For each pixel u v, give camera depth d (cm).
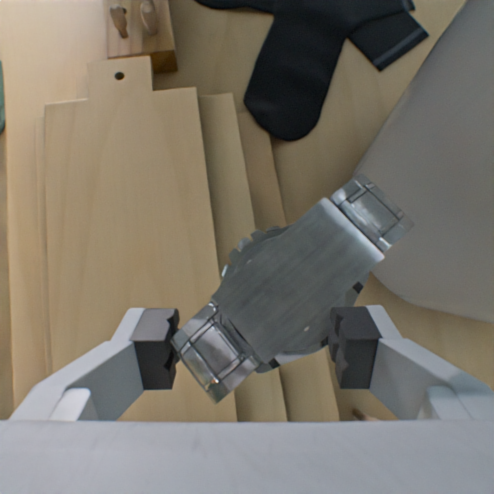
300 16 39.8
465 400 6.6
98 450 5.1
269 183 34.9
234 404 26.2
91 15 39.0
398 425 5.4
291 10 39.8
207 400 26.2
